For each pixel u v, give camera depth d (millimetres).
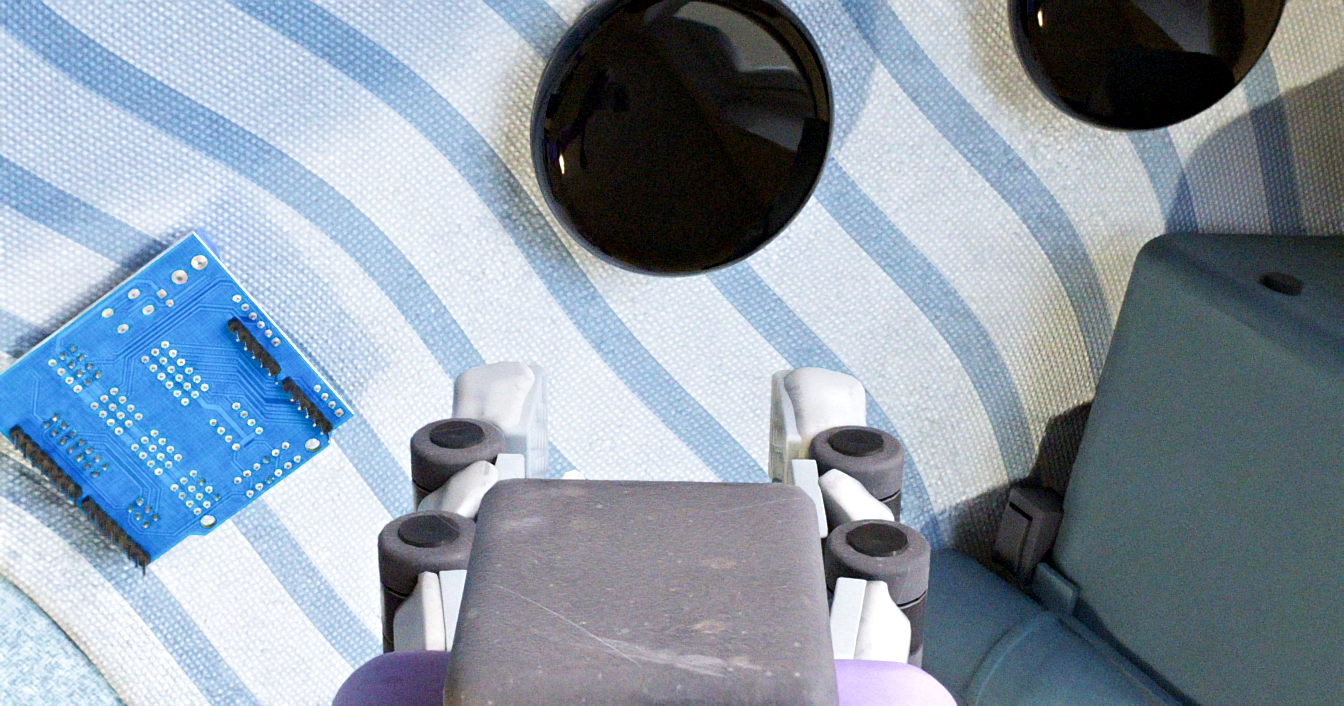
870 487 262
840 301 455
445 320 430
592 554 173
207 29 391
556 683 157
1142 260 439
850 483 259
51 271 403
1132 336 440
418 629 229
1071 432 487
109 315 398
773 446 292
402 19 401
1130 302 441
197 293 400
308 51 398
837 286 453
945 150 446
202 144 400
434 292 427
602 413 450
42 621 435
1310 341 398
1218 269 425
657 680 157
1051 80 425
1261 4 428
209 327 404
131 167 398
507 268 429
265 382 413
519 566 171
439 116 411
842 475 260
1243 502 412
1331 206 480
